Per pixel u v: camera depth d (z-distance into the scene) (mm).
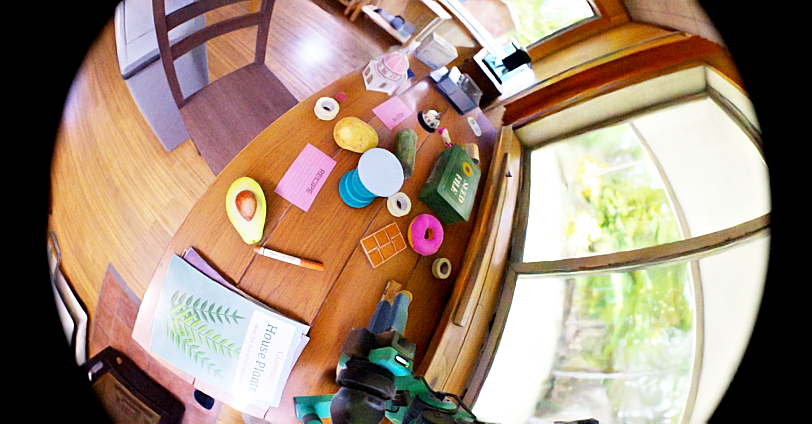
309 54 1146
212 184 254
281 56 1004
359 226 429
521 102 881
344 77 462
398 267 470
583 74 578
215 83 427
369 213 449
